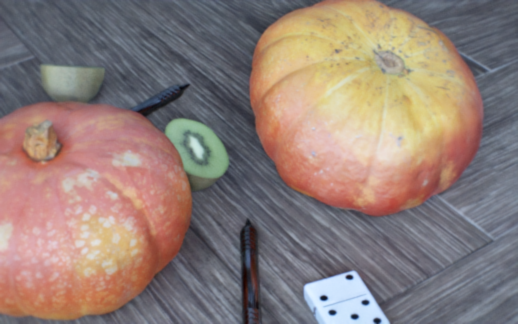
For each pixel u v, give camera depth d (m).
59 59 0.850
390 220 0.643
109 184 0.532
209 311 0.573
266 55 0.627
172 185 0.560
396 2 0.930
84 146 0.555
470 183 0.676
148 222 0.539
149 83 0.807
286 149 0.601
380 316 0.548
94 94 0.769
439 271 0.600
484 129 0.734
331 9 0.647
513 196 0.661
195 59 0.840
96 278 0.517
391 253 0.614
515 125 0.738
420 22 0.661
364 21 0.642
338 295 0.565
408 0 0.934
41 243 0.511
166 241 0.554
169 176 0.561
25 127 0.574
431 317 0.563
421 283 0.589
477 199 0.660
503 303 0.571
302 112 0.593
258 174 0.692
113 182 0.534
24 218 0.516
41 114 0.584
